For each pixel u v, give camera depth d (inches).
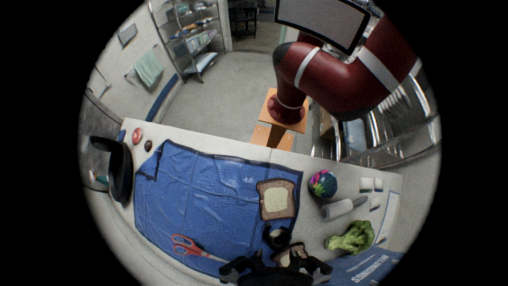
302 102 17.27
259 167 12.38
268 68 68.76
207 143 13.24
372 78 3.96
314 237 9.78
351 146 24.85
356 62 4.67
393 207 9.32
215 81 63.55
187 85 63.19
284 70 9.40
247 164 12.51
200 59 57.60
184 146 12.92
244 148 13.19
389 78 2.74
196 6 19.63
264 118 21.33
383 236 7.22
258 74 66.02
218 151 12.97
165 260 6.55
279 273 2.72
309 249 9.18
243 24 108.04
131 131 13.51
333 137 42.75
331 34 5.57
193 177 11.80
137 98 30.37
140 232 7.32
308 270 3.03
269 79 64.59
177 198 10.78
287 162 12.80
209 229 9.90
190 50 40.03
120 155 10.45
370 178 11.98
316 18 4.95
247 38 90.35
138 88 28.67
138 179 10.77
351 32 3.84
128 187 8.93
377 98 4.66
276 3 5.28
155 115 47.41
